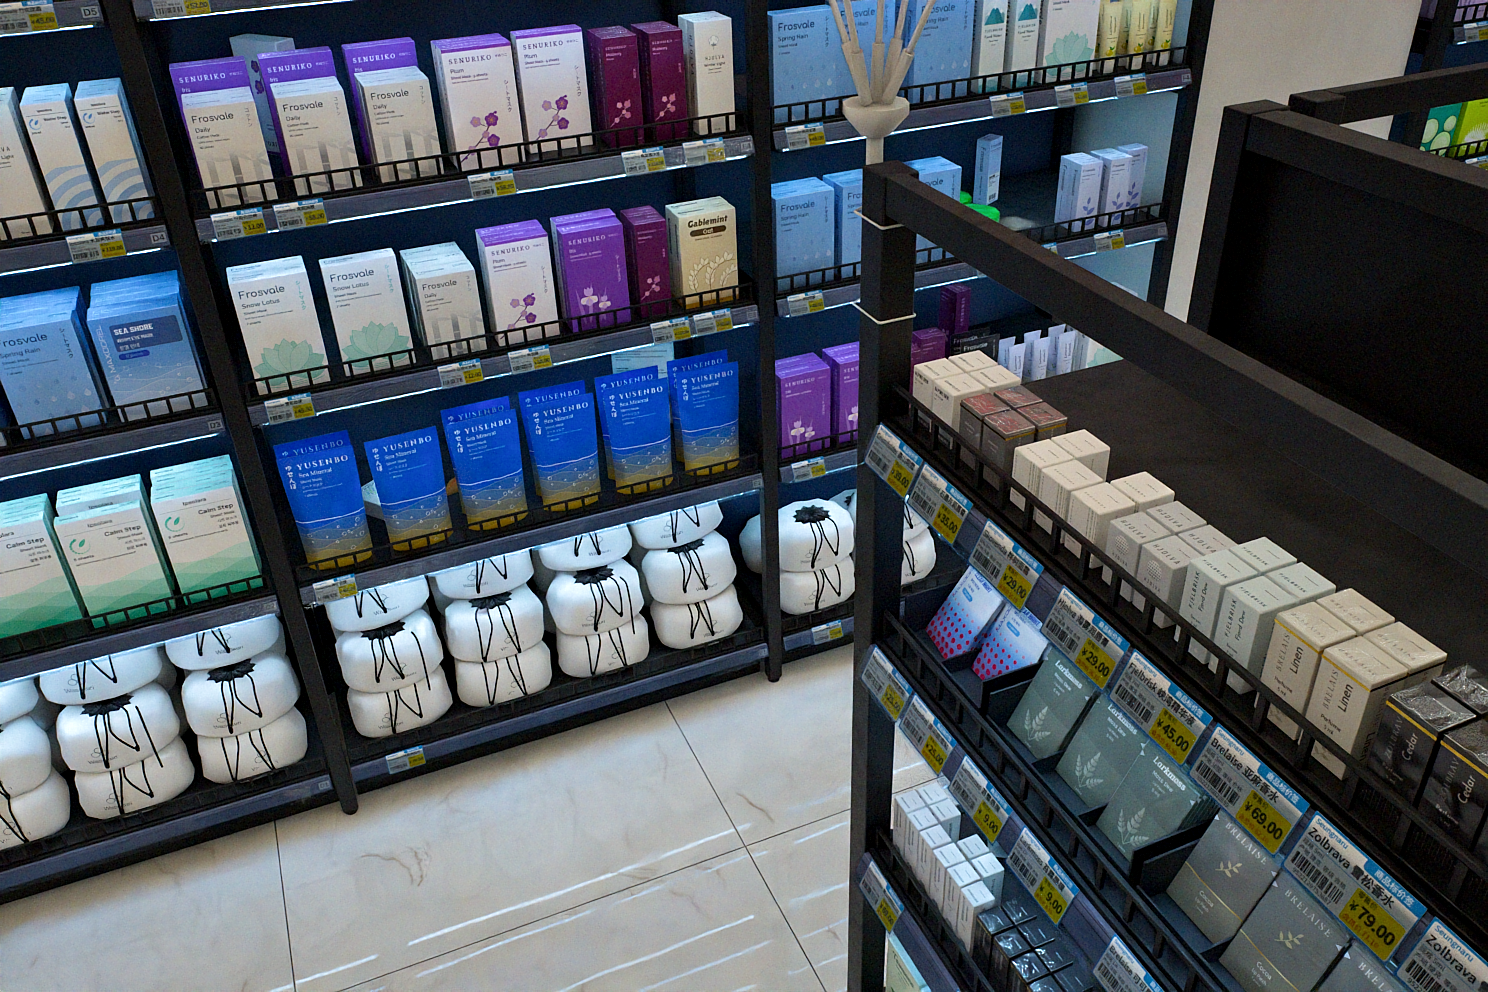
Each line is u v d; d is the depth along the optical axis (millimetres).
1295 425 591
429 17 2066
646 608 2647
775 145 1989
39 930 2113
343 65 2049
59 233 1650
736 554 2812
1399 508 545
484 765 2421
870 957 1405
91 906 2154
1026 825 953
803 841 2225
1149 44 2277
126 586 1950
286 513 2244
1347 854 621
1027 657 1048
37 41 1862
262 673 2184
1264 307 1101
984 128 2612
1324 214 1014
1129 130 2538
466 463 2107
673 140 1935
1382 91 1094
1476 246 894
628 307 2045
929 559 2670
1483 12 2523
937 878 1207
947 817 1237
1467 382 927
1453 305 923
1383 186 920
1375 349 999
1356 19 2412
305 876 2195
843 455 2371
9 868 2083
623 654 2435
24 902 2167
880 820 1288
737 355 2640
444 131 2044
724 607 2500
